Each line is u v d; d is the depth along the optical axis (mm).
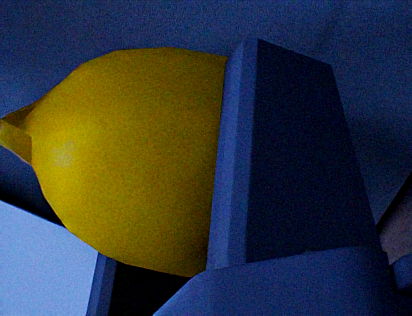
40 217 237
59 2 195
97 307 188
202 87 167
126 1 191
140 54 173
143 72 168
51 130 171
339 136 160
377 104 196
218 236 140
